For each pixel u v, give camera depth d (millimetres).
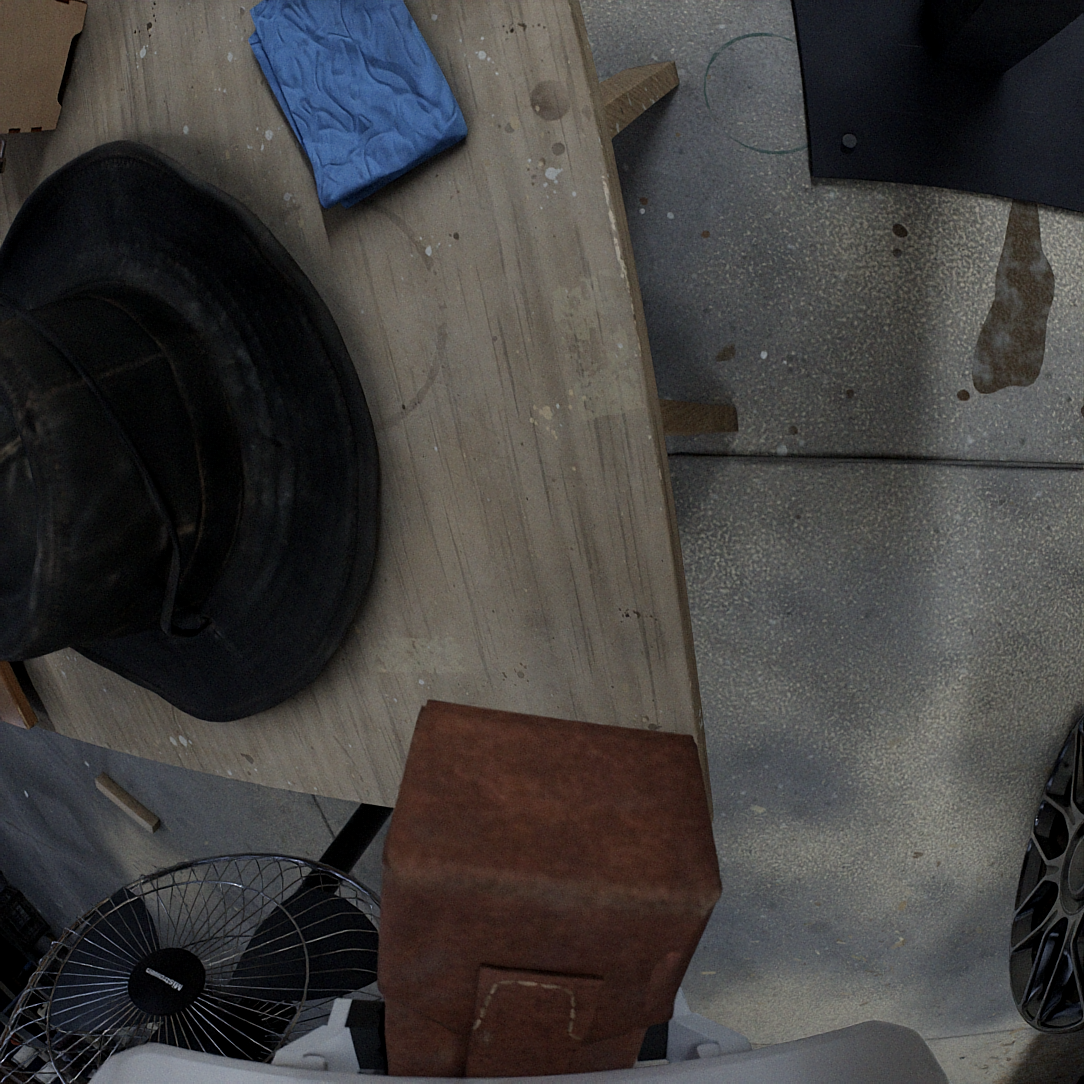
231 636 380
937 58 674
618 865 154
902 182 789
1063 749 1032
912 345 886
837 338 917
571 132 239
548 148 244
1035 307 801
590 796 173
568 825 163
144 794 2057
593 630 326
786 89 792
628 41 822
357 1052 174
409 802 161
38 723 578
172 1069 128
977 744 1095
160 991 460
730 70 803
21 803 2721
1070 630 961
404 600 353
